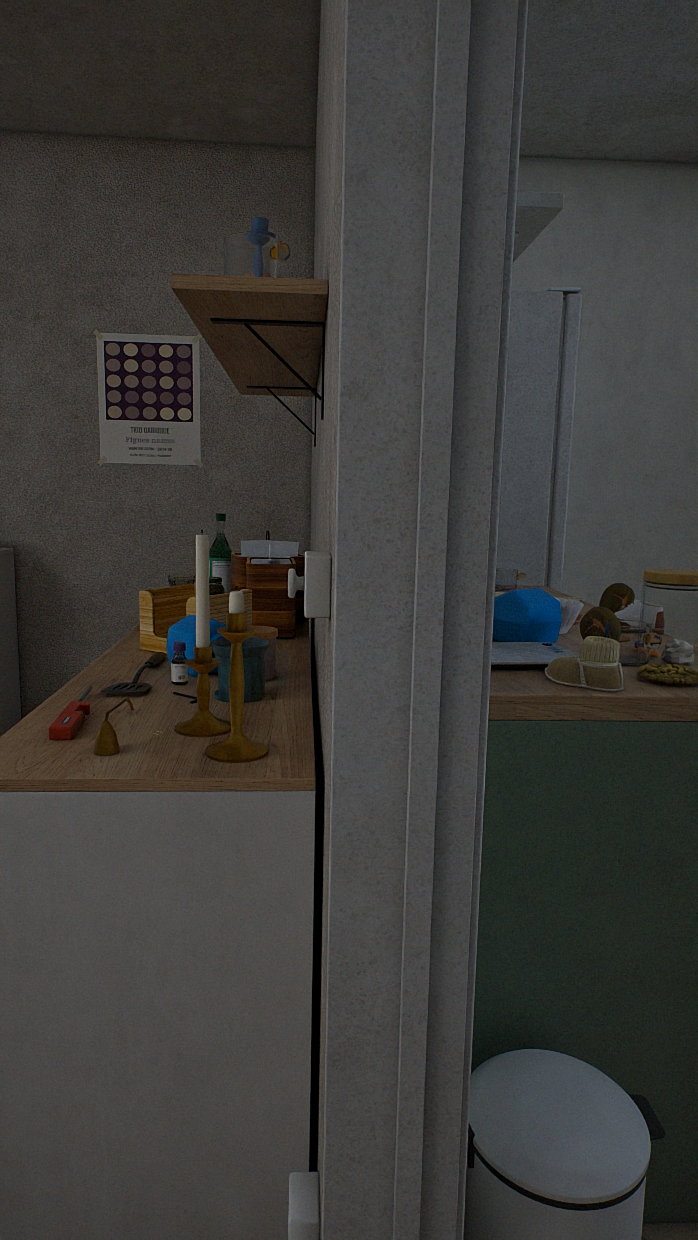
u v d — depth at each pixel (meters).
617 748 1.184
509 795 1.187
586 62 2.374
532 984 1.240
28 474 3.118
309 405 3.133
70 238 2.988
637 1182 0.990
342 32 0.756
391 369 0.727
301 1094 1.069
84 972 1.023
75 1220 1.080
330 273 1.031
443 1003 0.835
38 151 2.935
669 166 3.064
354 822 0.797
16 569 3.175
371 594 0.760
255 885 1.017
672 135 2.836
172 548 3.195
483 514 0.754
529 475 2.558
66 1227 1.081
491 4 0.683
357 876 0.807
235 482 3.166
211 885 1.014
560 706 1.168
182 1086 1.057
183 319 3.056
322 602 0.866
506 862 1.204
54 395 3.075
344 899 0.810
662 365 3.184
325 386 1.208
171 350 3.070
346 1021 0.833
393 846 0.804
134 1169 1.073
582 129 2.798
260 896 1.020
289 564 1.899
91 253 3.000
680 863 1.220
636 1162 1.003
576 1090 1.087
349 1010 0.831
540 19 2.167
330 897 0.809
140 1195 1.080
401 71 0.688
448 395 0.722
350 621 0.763
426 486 0.734
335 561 0.768
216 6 2.140
